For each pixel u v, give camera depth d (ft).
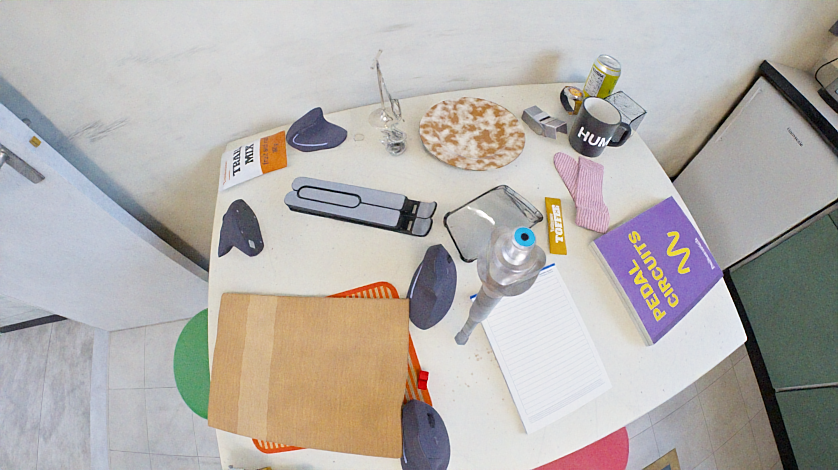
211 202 2.504
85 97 1.176
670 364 1.200
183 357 2.073
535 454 1.075
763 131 2.418
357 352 1.278
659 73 2.260
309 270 1.485
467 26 1.712
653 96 2.552
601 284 1.421
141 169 1.872
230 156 1.784
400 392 1.146
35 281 1.854
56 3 0.696
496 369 1.260
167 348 3.498
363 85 1.963
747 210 2.951
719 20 1.656
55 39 0.817
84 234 1.669
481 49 1.891
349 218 1.563
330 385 1.208
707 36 1.831
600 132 1.591
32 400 2.738
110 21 0.925
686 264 1.377
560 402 1.155
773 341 2.608
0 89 0.803
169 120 1.645
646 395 1.145
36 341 3.276
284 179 1.754
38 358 3.126
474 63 1.990
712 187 3.541
